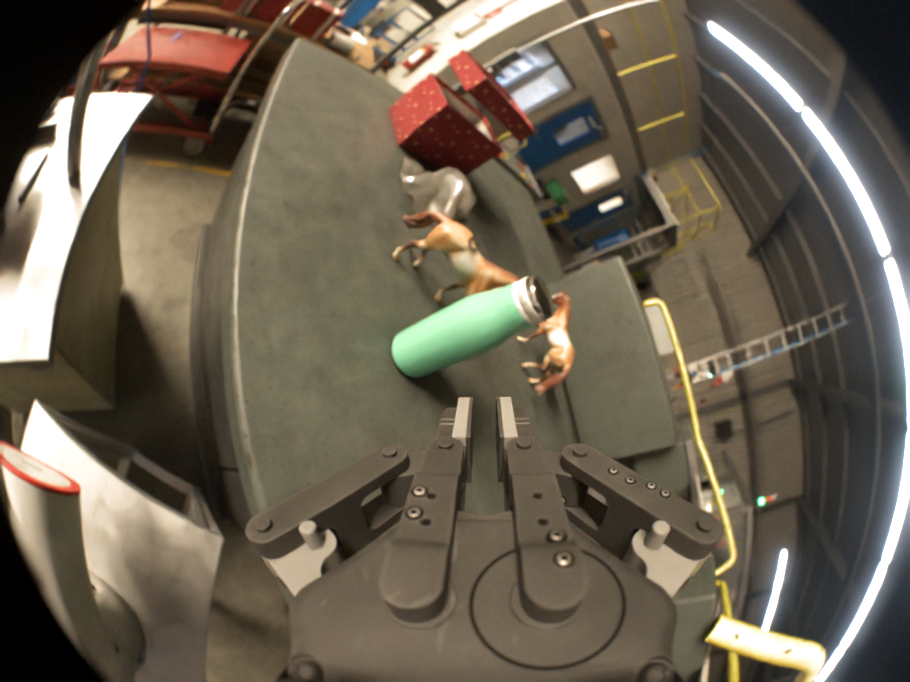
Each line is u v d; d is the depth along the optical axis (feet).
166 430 2.439
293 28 2.537
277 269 1.016
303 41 1.315
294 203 1.134
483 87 1.545
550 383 2.176
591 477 0.271
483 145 2.182
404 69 8.818
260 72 3.288
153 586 0.450
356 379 1.193
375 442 1.172
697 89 16.000
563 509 0.213
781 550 20.232
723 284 28.423
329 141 1.389
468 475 0.376
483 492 1.585
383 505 0.322
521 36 6.378
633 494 0.237
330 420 1.046
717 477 9.846
